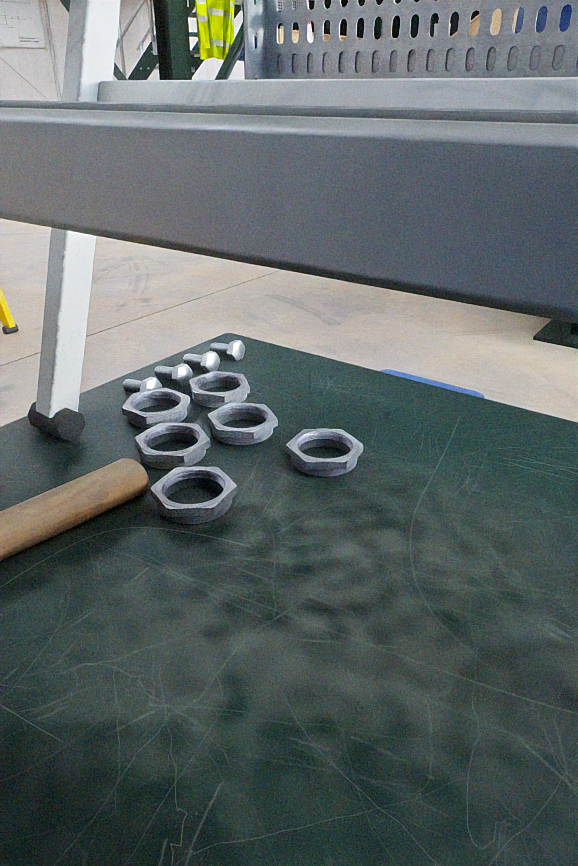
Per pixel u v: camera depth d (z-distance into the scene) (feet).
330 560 1.260
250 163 0.400
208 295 7.696
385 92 1.076
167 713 0.952
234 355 2.155
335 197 0.375
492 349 6.118
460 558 1.266
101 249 9.877
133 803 0.832
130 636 1.085
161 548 1.292
